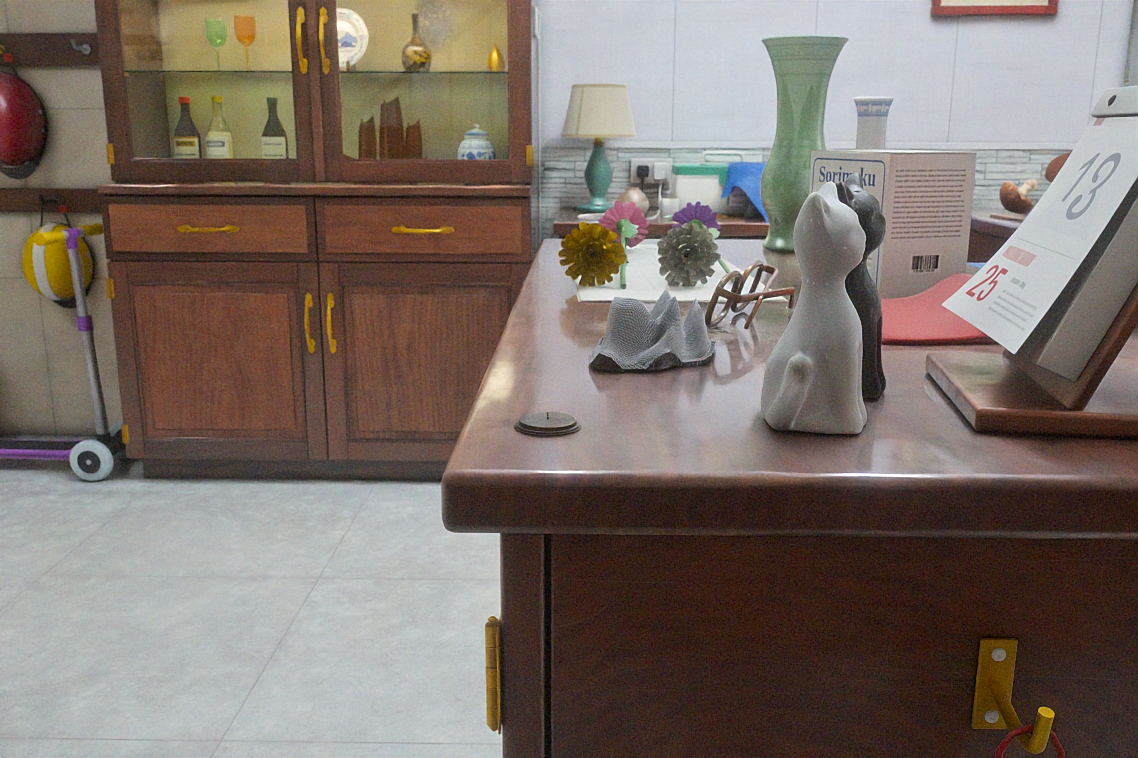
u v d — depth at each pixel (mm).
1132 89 494
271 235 2585
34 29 2912
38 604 2051
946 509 411
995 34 2866
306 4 2521
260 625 1968
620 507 413
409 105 2922
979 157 2943
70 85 2947
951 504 410
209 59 2901
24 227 3045
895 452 439
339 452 2721
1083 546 429
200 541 2370
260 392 2689
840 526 413
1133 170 451
